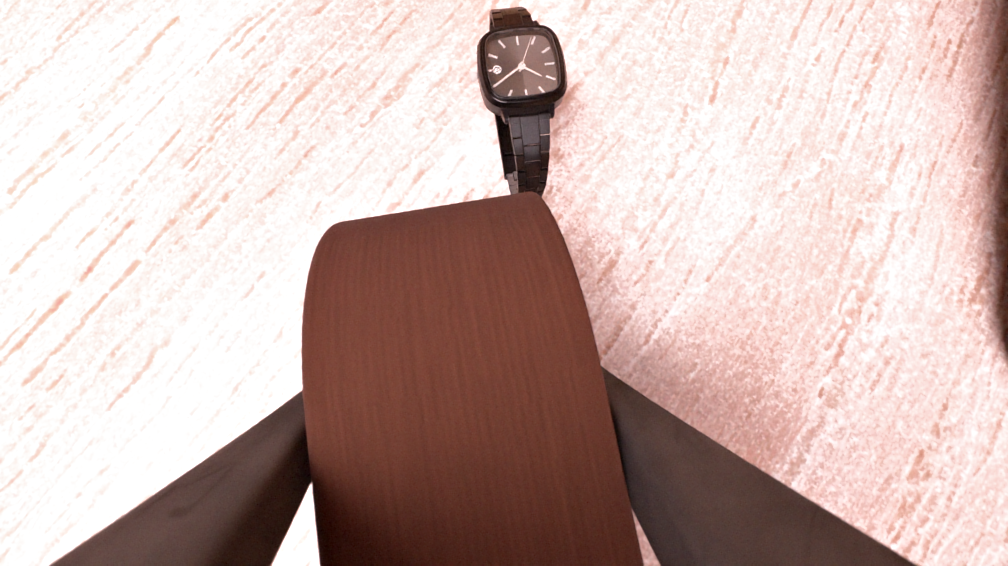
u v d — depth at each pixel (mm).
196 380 174
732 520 55
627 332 181
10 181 187
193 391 174
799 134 198
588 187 192
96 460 169
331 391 77
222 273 182
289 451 75
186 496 62
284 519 70
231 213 187
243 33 202
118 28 201
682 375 178
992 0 212
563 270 85
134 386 174
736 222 190
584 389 78
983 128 200
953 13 211
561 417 77
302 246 185
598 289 184
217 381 175
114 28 201
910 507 171
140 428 171
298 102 196
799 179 194
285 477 71
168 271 182
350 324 81
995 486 173
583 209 190
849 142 198
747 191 193
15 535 164
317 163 191
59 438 170
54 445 169
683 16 208
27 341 176
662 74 202
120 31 200
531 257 87
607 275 185
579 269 185
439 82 199
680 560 58
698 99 200
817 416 177
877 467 174
